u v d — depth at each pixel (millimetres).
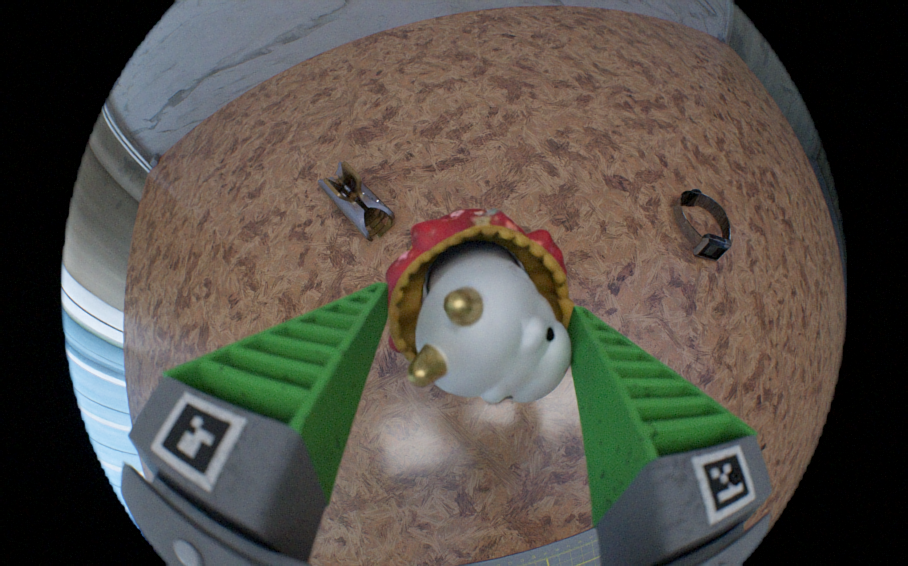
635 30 401
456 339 100
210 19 253
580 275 290
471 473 252
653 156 319
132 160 465
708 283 273
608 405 77
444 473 254
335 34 412
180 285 336
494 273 103
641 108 341
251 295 318
